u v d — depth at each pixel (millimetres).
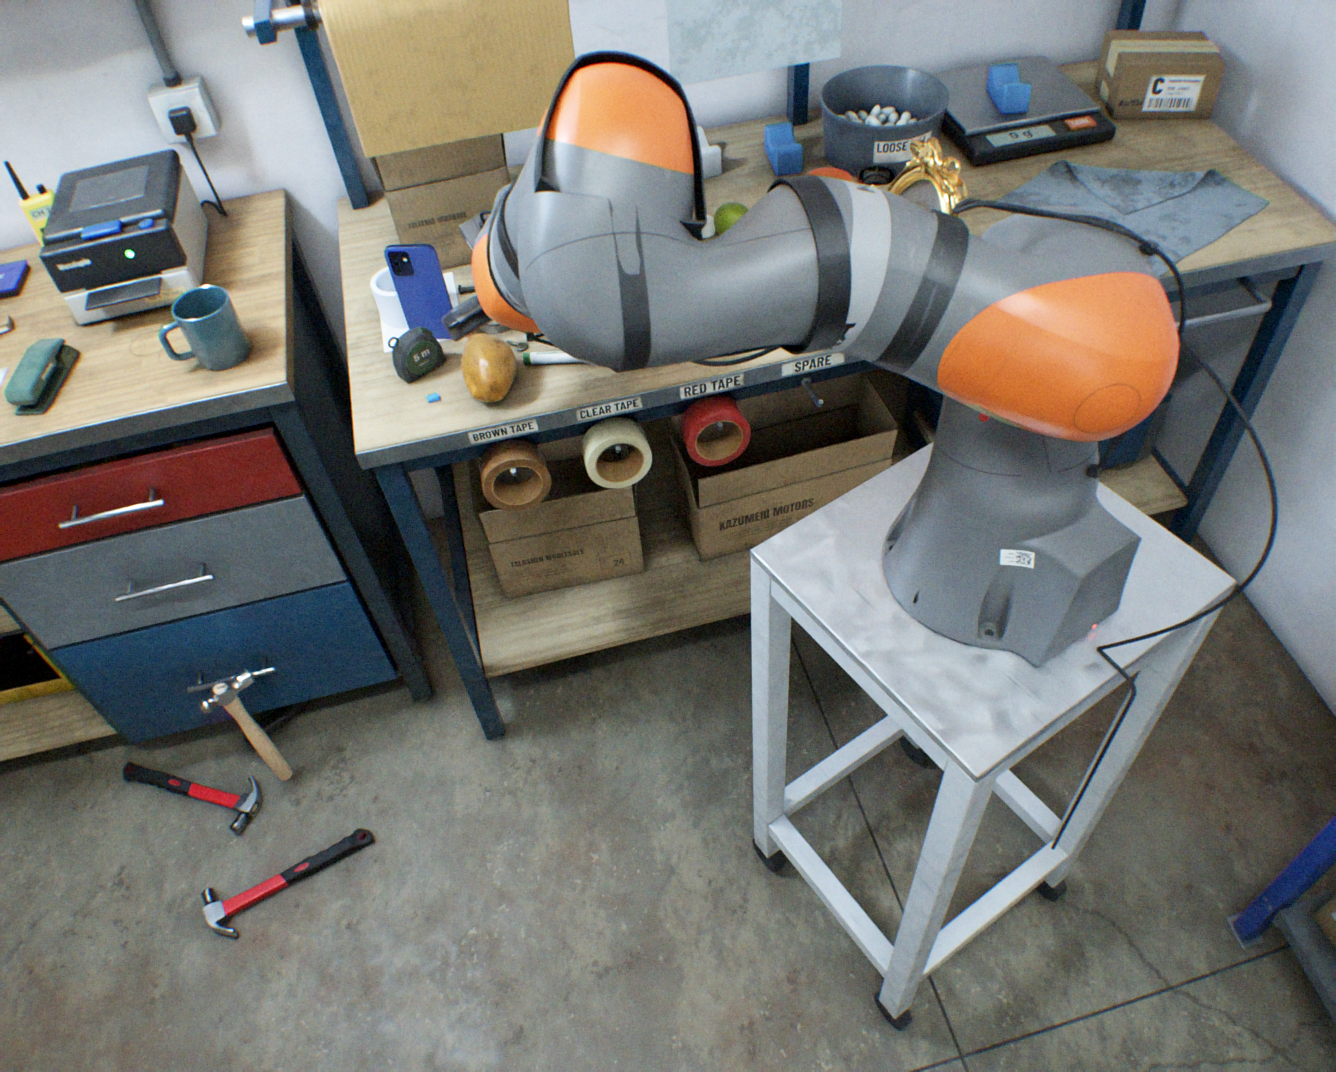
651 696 2187
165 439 1551
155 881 1987
